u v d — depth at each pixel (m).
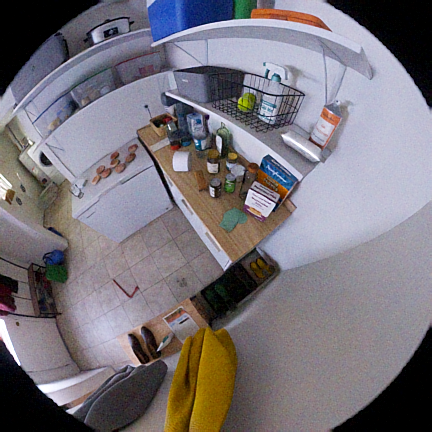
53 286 1.277
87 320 1.156
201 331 0.668
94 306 1.264
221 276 1.471
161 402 0.220
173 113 1.265
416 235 0.114
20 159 1.003
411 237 0.136
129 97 0.930
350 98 0.210
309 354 0.213
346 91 0.204
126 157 1.084
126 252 1.604
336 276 0.452
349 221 0.471
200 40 0.428
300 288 0.662
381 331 0.083
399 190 0.197
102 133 1.033
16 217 0.616
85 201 0.938
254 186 0.630
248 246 0.725
